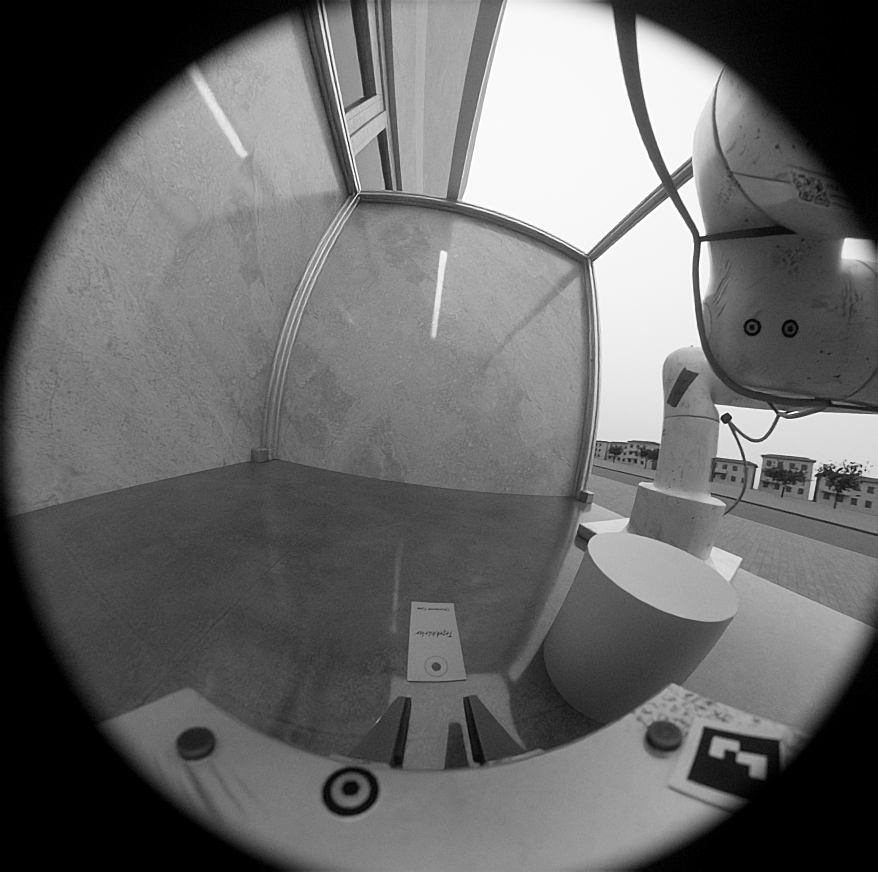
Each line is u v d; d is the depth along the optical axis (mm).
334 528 173
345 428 369
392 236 341
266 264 188
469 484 422
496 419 422
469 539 212
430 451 403
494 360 412
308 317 329
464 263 381
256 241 144
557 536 235
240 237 114
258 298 206
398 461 393
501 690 52
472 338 400
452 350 395
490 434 422
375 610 93
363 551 151
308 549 128
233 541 94
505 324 410
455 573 147
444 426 404
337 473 359
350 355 358
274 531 130
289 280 260
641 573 53
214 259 97
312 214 217
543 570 159
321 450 362
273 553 106
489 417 419
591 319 442
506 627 93
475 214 360
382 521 216
